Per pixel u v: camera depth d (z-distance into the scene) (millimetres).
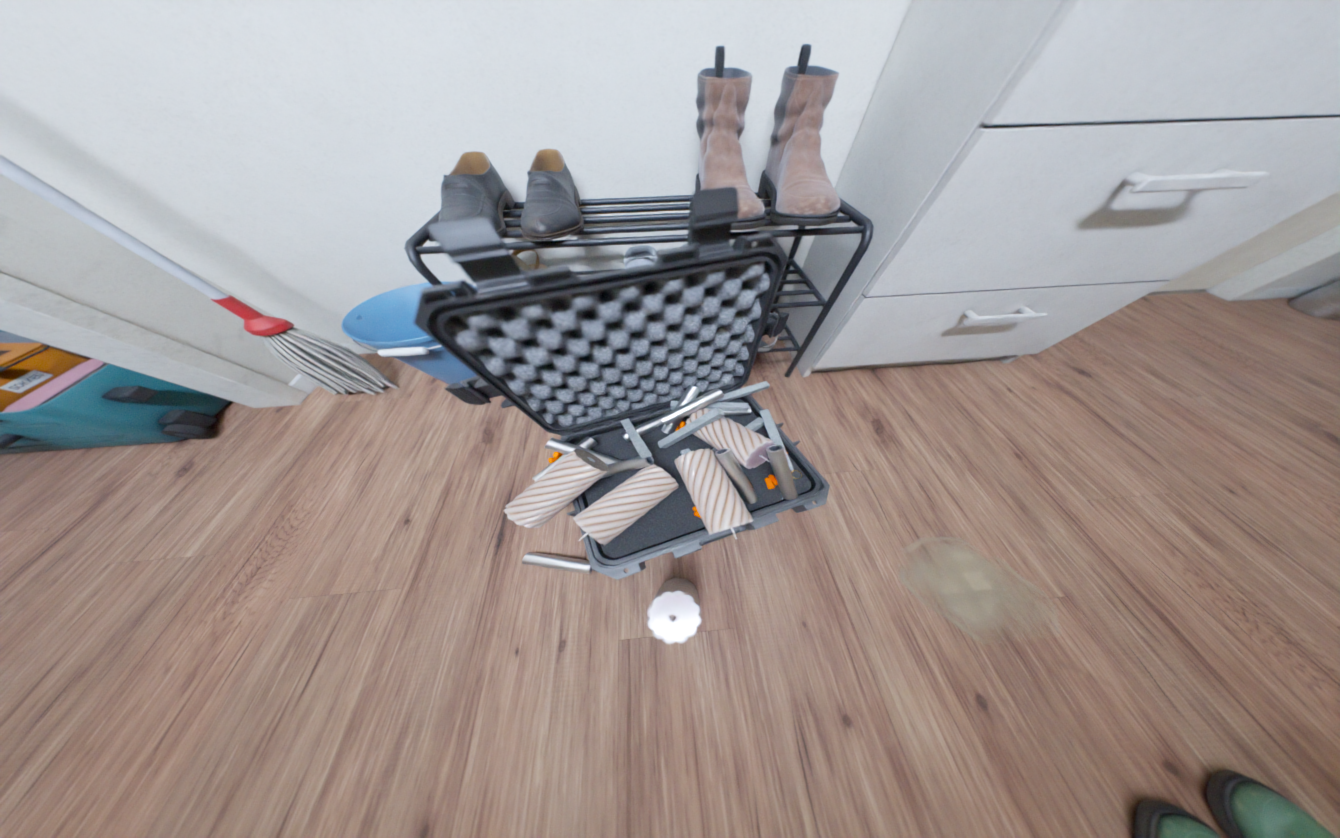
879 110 428
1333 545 513
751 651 433
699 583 488
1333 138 337
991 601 467
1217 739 374
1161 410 700
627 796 351
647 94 421
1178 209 403
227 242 557
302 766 369
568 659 430
